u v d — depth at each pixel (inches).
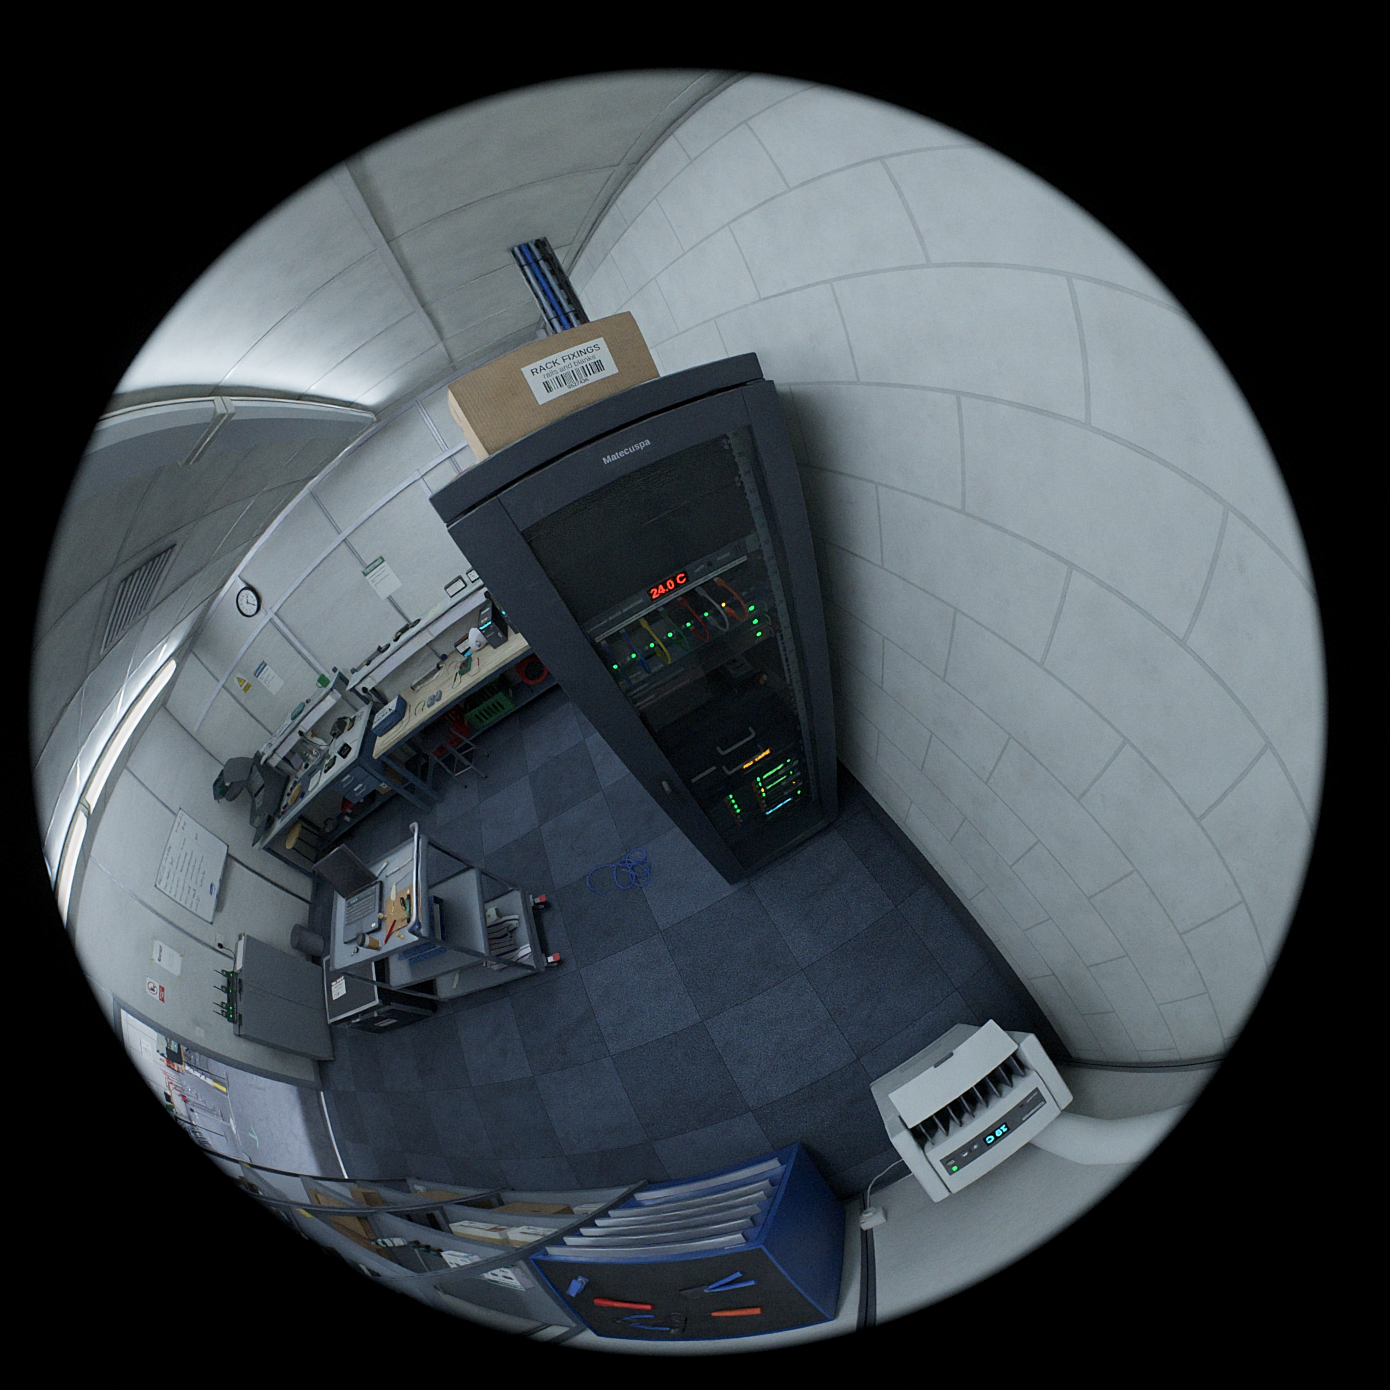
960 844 43.38
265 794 90.68
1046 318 5.74
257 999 47.16
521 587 23.51
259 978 53.15
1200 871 7.68
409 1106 48.99
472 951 51.25
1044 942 29.10
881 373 18.56
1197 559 5.68
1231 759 5.57
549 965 68.36
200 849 61.26
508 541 21.37
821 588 46.52
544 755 113.01
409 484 79.62
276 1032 45.40
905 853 62.90
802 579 32.06
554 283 27.39
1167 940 9.90
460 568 101.63
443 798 117.04
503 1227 16.97
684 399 20.49
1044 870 27.40
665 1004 59.84
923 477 22.30
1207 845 7.32
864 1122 34.27
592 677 29.95
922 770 45.68
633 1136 42.47
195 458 10.96
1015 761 27.81
